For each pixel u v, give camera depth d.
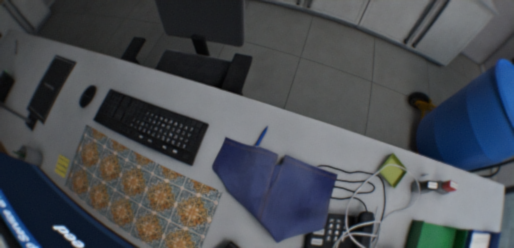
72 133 0.682
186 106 0.725
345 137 0.686
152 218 0.586
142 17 1.911
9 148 0.639
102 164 0.642
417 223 0.539
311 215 0.564
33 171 0.420
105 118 0.690
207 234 0.576
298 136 0.688
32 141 0.661
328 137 0.686
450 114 0.992
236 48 1.733
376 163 0.652
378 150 0.668
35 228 0.213
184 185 0.628
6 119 0.699
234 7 0.827
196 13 0.895
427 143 1.197
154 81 0.762
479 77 0.807
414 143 1.439
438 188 0.578
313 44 1.756
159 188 0.622
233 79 0.837
